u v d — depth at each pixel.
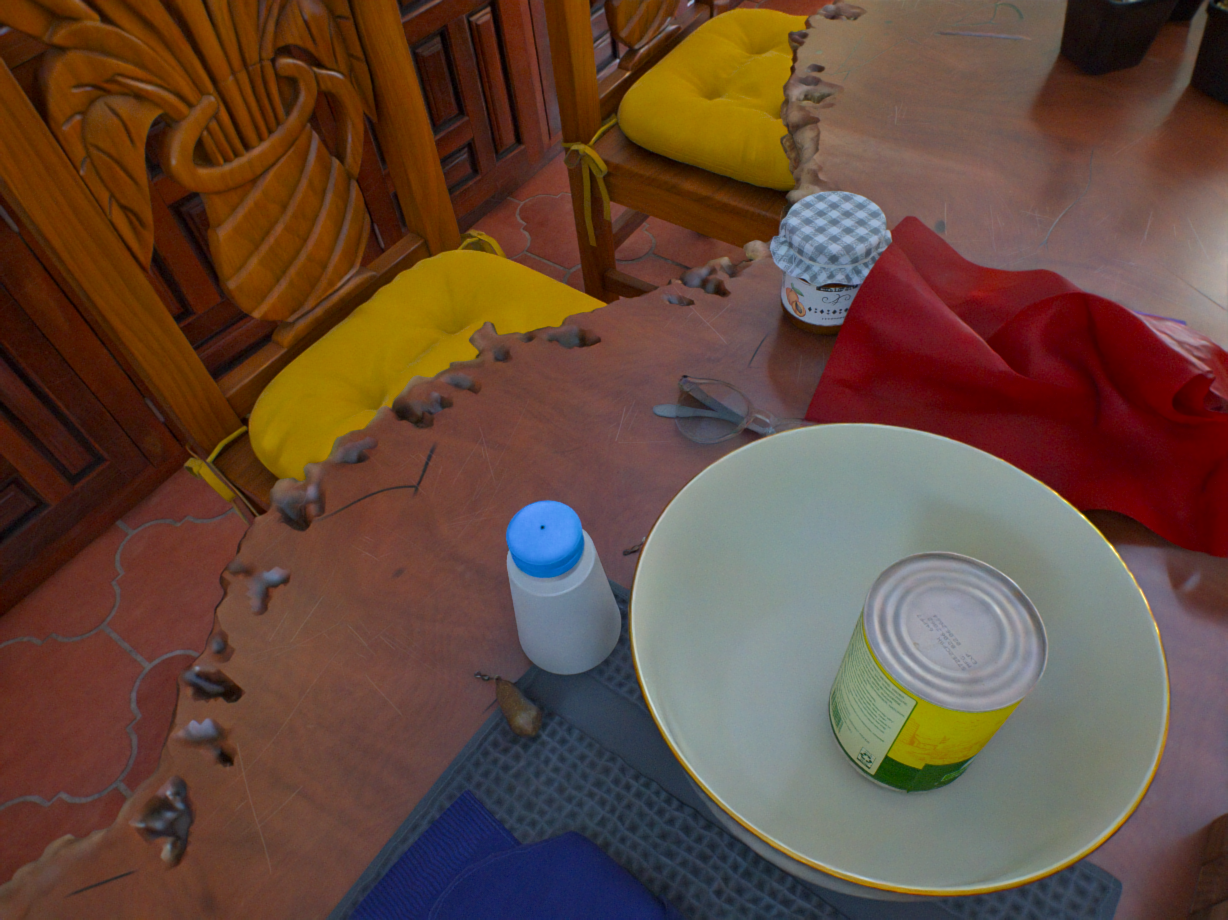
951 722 0.358
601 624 0.478
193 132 0.860
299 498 0.602
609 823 0.446
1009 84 0.836
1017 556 0.445
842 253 0.578
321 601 0.545
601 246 1.558
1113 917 0.402
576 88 1.308
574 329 0.680
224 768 0.484
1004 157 0.766
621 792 0.455
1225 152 0.744
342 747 0.486
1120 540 0.524
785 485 0.473
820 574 0.502
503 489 0.587
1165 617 0.492
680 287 0.697
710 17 1.552
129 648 1.422
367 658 0.518
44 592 1.501
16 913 0.447
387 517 0.581
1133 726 0.361
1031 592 0.444
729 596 0.489
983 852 0.391
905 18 0.930
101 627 1.452
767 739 0.451
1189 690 0.466
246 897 0.441
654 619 0.423
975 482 0.446
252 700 0.508
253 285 1.001
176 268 1.410
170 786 0.482
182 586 1.485
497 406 0.634
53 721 1.351
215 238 0.945
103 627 1.451
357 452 0.624
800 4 2.563
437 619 0.530
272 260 1.006
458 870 0.436
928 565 0.393
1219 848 0.402
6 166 0.737
